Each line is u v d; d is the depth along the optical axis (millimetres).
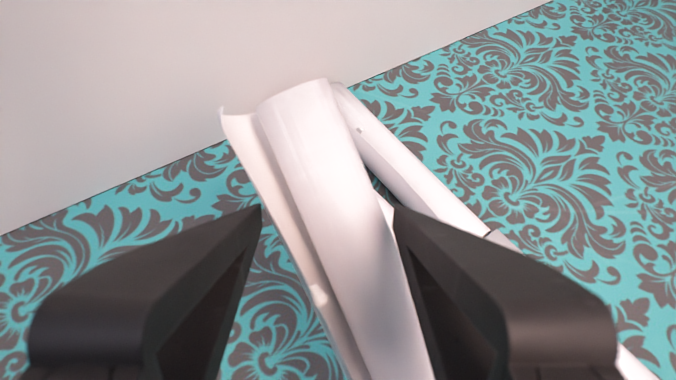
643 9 514
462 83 408
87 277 80
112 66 243
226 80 301
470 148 359
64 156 267
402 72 411
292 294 273
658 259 307
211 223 117
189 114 303
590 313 72
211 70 287
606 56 451
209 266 97
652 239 317
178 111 295
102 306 71
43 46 214
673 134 387
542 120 385
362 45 361
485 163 350
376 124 329
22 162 253
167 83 274
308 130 135
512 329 70
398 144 319
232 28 273
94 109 256
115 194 307
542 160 356
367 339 145
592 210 329
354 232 139
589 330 71
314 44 327
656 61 452
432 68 418
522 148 363
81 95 245
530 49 448
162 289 77
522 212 323
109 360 69
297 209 162
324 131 137
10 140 239
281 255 288
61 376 67
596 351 70
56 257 276
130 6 226
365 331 144
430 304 115
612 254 307
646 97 415
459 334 109
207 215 302
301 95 135
